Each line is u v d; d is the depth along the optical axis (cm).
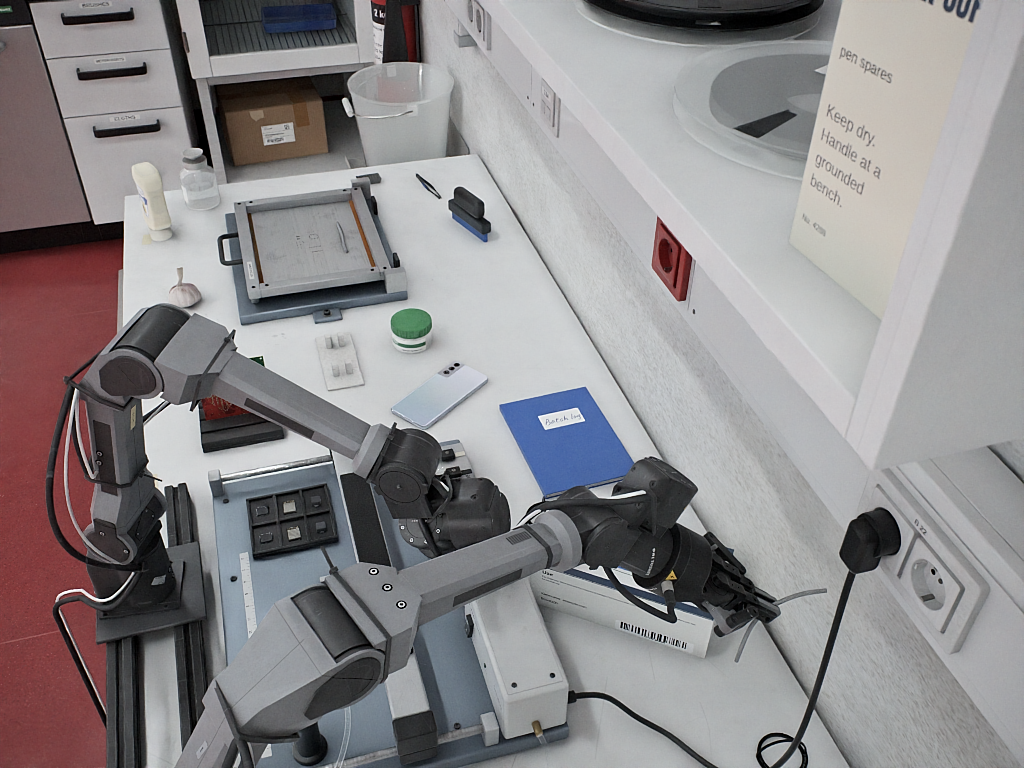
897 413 33.7
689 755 107.9
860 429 35.6
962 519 71.1
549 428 148.4
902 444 34.9
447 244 192.1
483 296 178.0
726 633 97.3
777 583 117.3
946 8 32.8
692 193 47.9
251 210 193.0
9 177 305.9
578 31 65.6
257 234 186.9
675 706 112.6
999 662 69.6
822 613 108.0
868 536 76.4
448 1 196.1
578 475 140.6
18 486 243.0
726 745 108.9
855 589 100.5
